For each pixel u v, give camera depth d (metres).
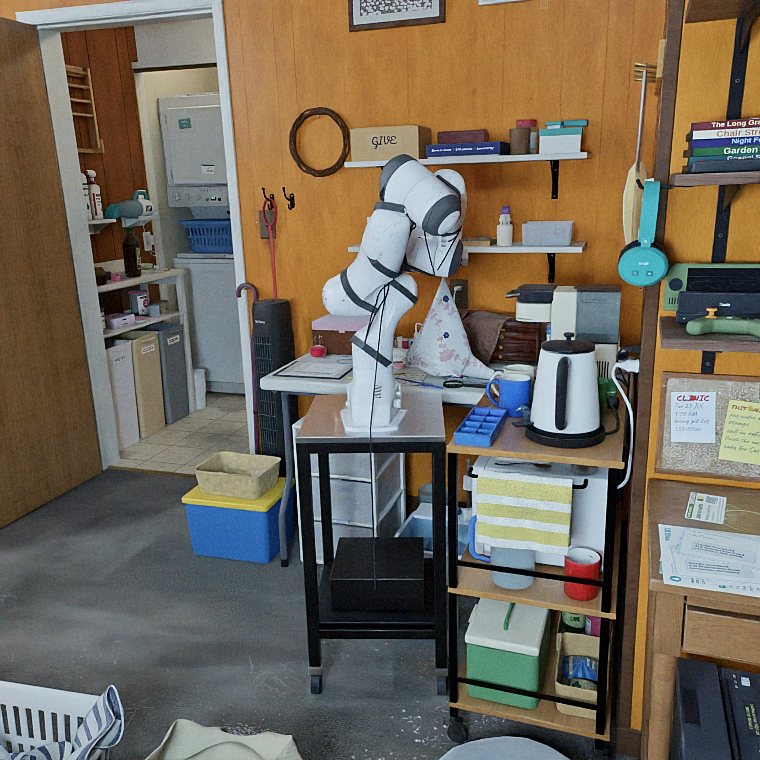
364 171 2.836
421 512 2.782
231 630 2.363
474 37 2.584
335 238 2.947
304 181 2.926
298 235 2.996
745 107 1.391
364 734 1.910
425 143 2.633
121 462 3.822
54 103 3.281
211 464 2.891
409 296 1.915
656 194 1.303
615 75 2.473
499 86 2.599
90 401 3.554
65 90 3.352
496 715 1.810
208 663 2.207
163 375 4.307
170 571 2.733
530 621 1.863
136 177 4.441
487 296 2.808
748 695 1.495
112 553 2.882
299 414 3.218
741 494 1.517
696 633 1.219
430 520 2.843
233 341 4.814
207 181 4.559
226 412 4.599
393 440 1.841
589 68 2.493
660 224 1.484
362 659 2.201
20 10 3.138
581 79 2.509
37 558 2.866
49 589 2.644
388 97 2.733
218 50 2.890
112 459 3.795
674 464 1.597
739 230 1.447
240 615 2.443
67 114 3.370
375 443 1.848
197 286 4.793
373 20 2.661
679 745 1.413
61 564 2.814
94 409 3.633
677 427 1.573
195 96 4.479
